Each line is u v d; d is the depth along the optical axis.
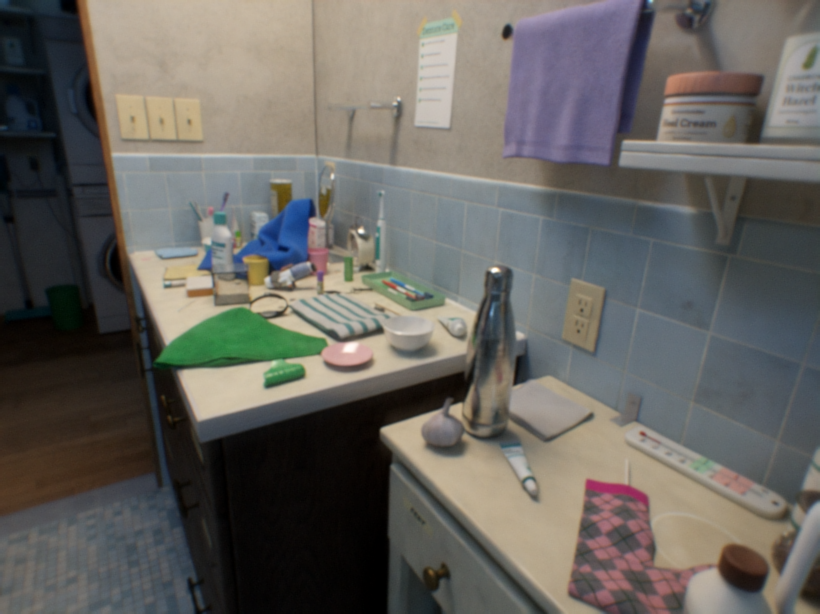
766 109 0.597
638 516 0.580
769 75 0.589
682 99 0.566
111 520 1.637
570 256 0.867
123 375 2.576
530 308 0.968
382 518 0.937
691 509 0.612
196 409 0.698
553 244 0.895
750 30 0.599
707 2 0.628
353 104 1.297
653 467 0.688
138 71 1.395
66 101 2.619
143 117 1.428
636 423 0.793
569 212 0.855
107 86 1.368
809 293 0.583
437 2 1.074
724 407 0.685
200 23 1.438
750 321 0.641
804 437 0.610
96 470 1.869
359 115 1.439
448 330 1.012
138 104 1.412
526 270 0.962
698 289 0.690
